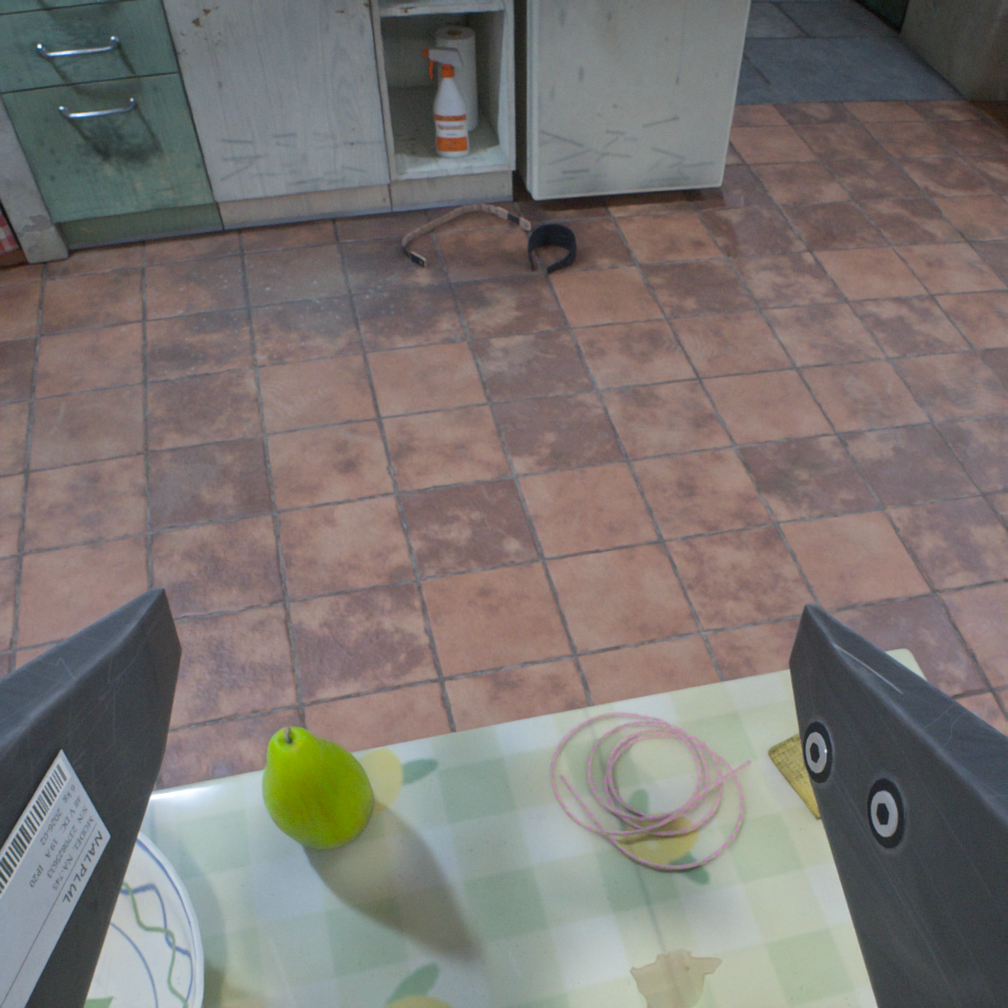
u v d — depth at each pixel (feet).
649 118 7.447
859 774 0.364
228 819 2.003
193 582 5.617
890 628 5.748
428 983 1.848
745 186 8.443
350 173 7.321
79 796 0.318
